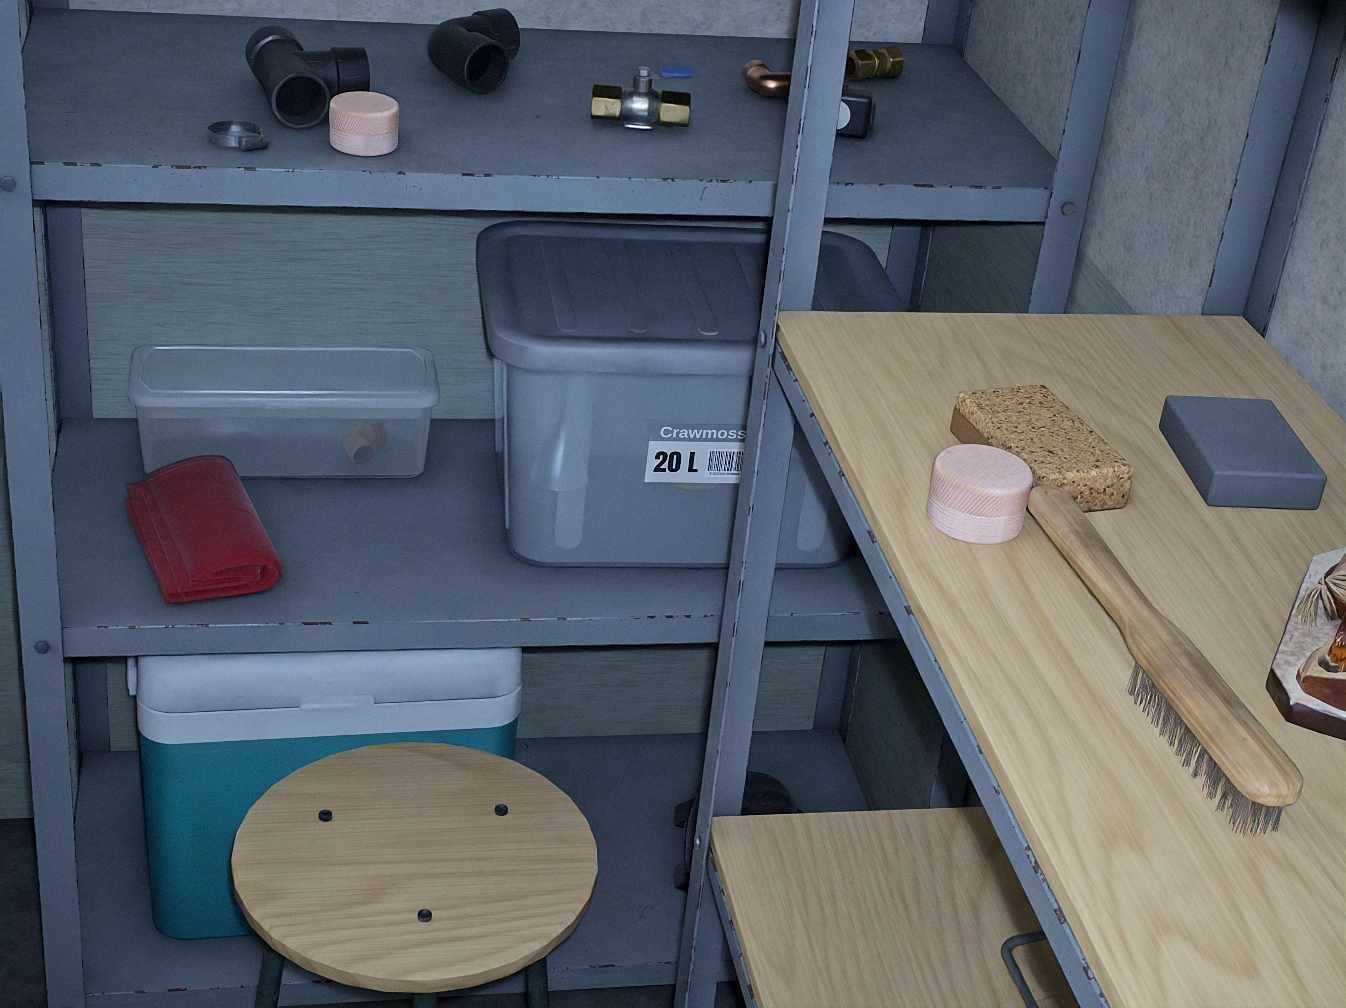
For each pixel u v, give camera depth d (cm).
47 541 172.9
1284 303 142.7
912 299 219.7
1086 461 118.2
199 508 189.6
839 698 247.1
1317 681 100.6
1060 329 141.3
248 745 195.7
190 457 197.9
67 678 227.6
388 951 157.2
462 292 212.0
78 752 228.6
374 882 163.9
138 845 218.8
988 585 110.7
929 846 160.9
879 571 115.0
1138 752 98.6
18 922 221.3
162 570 184.0
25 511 171.1
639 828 229.0
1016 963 145.2
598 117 175.7
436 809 172.5
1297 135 139.2
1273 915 89.0
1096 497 118.2
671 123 175.7
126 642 179.7
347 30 191.9
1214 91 153.0
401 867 165.7
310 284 208.7
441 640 185.4
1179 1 158.7
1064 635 107.1
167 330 208.5
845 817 163.1
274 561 184.4
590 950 211.1
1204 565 114.8
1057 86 182.9
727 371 182.2
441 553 194.3
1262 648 107.8
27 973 214.8
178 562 184.7
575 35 197.3
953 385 132.0
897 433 125.4
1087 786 95.8
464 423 217.4
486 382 217.9
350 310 210.9
